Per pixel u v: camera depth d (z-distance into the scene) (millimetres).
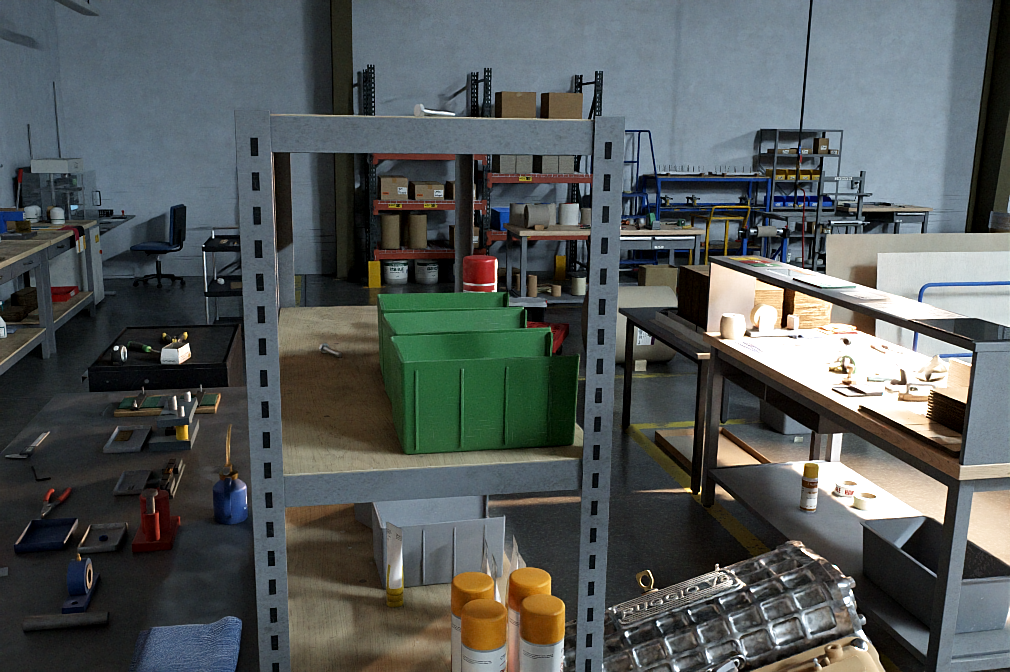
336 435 1280
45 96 9879
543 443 1242
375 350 1769
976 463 2696
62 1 7737
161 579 1864
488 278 1742
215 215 11156
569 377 1227
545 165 10869
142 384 3240
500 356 1354
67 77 10526
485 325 1520
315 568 1816
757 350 4072
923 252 5803
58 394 3117
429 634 1586
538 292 9281
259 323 1085
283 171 2110
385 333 1439
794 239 12693
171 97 10782
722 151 12224
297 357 1707
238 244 7401
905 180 12828
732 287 4393
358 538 1951
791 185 12515
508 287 9465
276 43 10878
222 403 3044
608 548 4101
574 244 12038
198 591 1818
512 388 1214
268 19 10806
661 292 7204
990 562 3166
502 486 1192
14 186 8755
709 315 4400
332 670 1477
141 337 3695
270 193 1057
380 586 1749
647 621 2058
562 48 11534
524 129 1100
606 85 11739
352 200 10926
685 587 2145
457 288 2246
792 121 12324
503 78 11472
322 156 11251
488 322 1520
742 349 4087
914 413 3115
